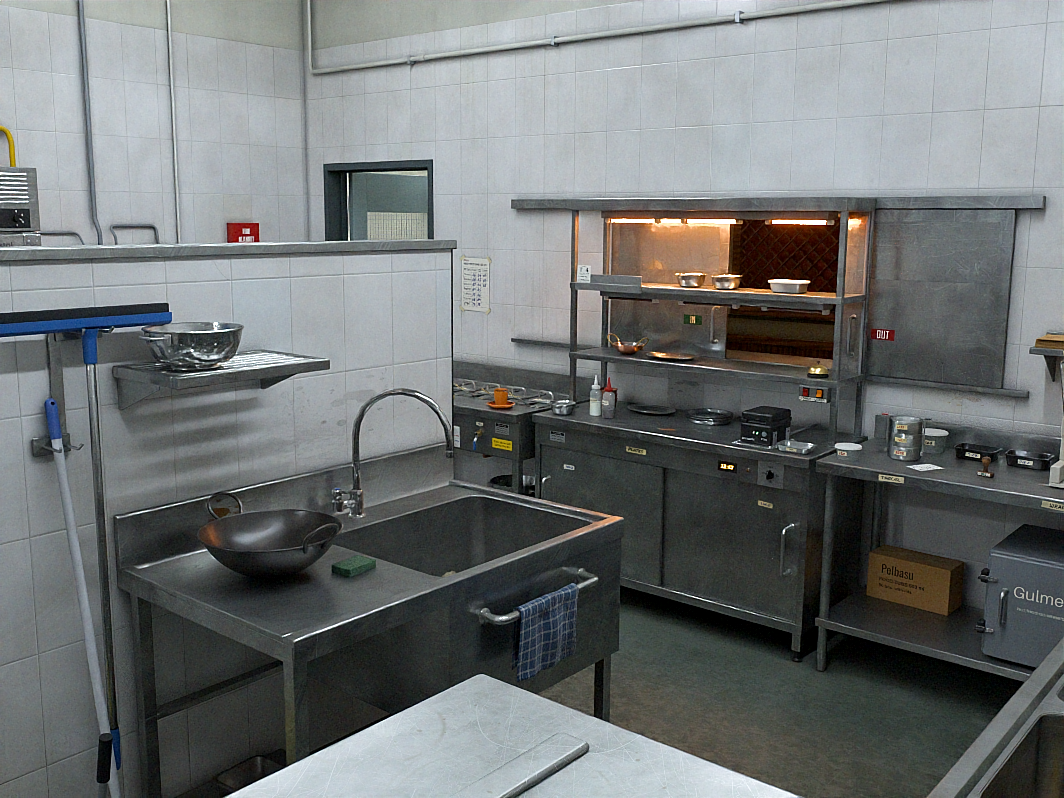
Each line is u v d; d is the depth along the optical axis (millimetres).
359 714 3460
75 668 2674
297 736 2325
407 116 6071
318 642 2308
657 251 5039
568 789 583
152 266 2714
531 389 5631
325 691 3334
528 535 3381
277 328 3037
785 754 3514
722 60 4737
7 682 2542
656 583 4620
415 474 3505
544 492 4980
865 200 4225
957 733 3665
